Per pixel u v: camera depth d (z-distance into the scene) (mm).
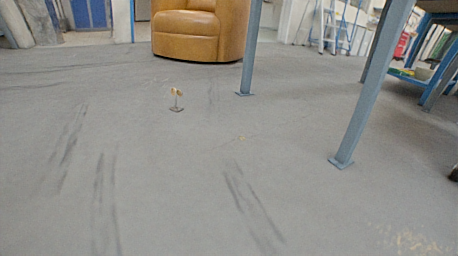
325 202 512
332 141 790
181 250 365
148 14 5827
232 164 612
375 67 499
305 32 3619
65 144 577
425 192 564
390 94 1614
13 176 439
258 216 460
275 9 6394
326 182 581
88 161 532
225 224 433
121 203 436
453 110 1495
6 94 824
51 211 377
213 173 570
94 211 401
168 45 1538
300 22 3283
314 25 3645
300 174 603
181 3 1767
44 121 670
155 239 376
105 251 331
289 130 827
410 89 1993
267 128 821
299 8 3272
